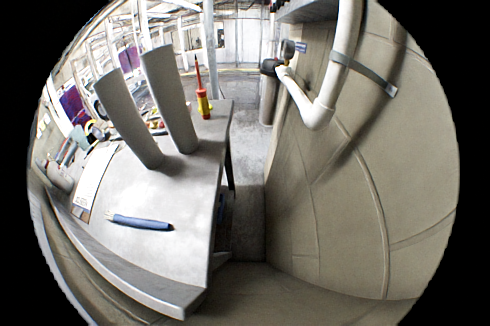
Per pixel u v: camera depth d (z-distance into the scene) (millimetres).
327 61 200
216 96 1553
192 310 88
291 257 423
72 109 1184
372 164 135
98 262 76
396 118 78
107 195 237
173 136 259
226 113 411
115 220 185
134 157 310
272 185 900
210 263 194
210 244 204
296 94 223
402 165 78
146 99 2663
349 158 192
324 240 246
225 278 356
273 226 782
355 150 175
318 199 303
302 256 338
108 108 126
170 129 243
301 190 417
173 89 180
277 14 229
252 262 885
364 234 133
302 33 260
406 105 54
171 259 180
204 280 165
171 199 245
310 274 262
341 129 211
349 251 156
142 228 205
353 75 138
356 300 78
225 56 4166
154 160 273
